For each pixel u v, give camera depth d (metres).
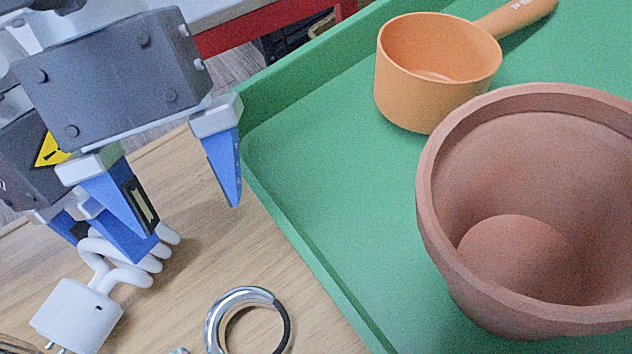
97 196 0.278
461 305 0.308
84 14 0.232
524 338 0.299
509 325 0.268
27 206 0.321
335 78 0.444
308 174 0.401
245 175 0.357
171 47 0.241
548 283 0.323
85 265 0.391
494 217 0.350
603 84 0.404
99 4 0.234
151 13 0.235
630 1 0.443
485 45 0.386
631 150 0.268
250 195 0.402
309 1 0.493
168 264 0.381
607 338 0.312
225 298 0.333
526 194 0.332
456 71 0.418
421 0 0.445
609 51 0.419
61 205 0.362
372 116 0.421
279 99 0.424
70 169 0.267
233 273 0.370
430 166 0.257
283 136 0.423
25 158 0.290
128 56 0.242
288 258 0.370
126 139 1.547
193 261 0.380
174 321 0.358
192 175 0.419
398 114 0.375
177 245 0.388
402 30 0.399
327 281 0.309
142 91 0.248
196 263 0.378
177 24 0.262
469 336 0.323
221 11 0.460
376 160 0.398
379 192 0.384
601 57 0.418
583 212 0.312
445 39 0.408
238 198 0.288
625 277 0.265
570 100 0.271
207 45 0.484
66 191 0.303
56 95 0.247
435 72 0.429
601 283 0.292
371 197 0.383
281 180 0.402
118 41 0.239
